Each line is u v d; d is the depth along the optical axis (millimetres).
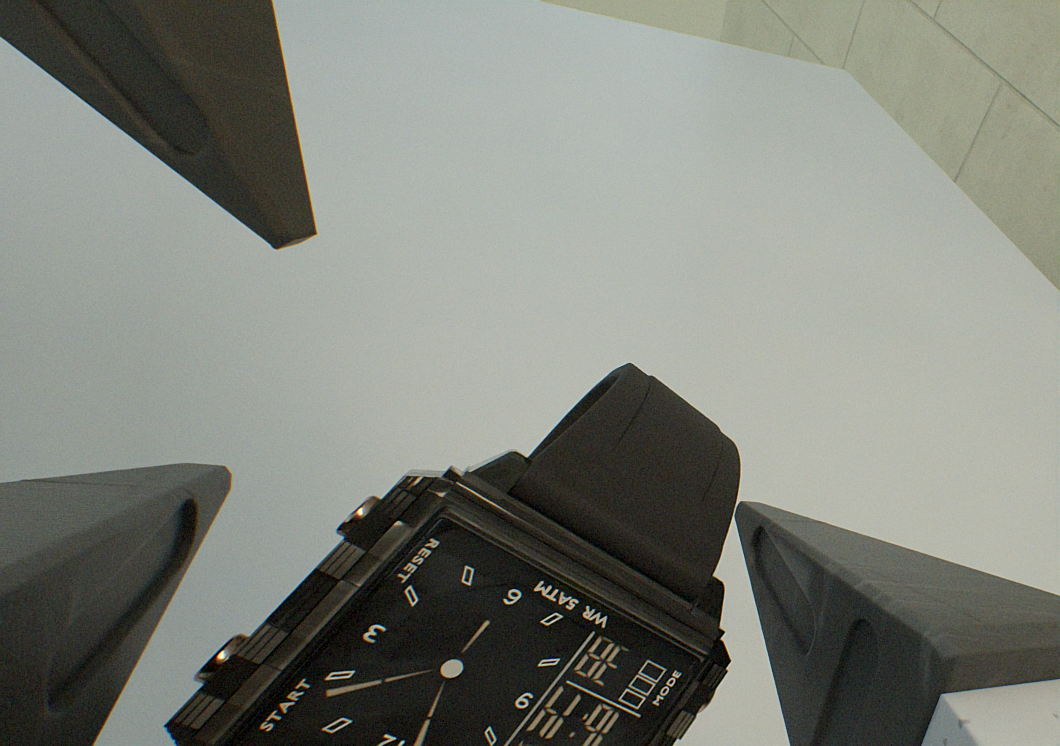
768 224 503
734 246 464
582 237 405
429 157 398
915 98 1171
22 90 313
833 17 1300
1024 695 61
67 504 53
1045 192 1000
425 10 512
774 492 331
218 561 219
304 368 276
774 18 1452
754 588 96
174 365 255
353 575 64
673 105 573
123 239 282
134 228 288
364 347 294
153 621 60
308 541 233
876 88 1243
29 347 239
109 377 243
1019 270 631
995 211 1080
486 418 294
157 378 250
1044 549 383
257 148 72
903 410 417
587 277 382
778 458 348
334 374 279
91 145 307
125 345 253
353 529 64
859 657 70
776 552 93
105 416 234
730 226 480
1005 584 82
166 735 186
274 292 294
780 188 549
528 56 528
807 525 97
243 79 72
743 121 608
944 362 472
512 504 72
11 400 226
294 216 76
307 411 264
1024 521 392
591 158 467
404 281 327
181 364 257
